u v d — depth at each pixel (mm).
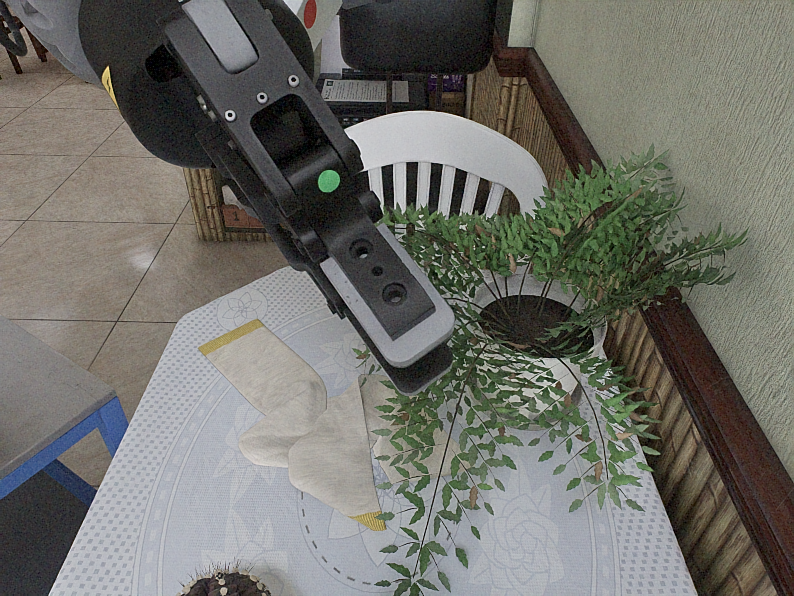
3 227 2301
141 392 1639
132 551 536
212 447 628
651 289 497
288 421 636
